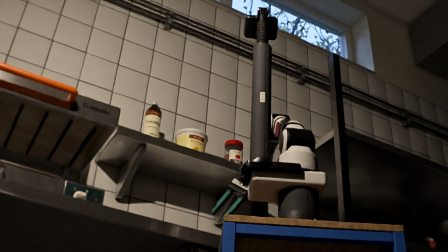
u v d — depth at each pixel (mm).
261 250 1221
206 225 2278
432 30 3710
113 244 1539
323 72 3183
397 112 3380
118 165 2169
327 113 3025
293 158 1346
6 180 1300
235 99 2713
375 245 1178
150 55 2566
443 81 3863
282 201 1304
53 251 1618
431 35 3703
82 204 1375
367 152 2177
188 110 2525
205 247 1527
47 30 2330
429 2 3780
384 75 3500
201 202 2320
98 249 1581
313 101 3012
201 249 1492
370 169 2293
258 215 2385
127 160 2124
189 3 2876
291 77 3014
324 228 1105
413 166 2262
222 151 2513
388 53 3653
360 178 2363
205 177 2227
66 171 1914
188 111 2522
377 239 1098
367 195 2499
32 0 2362
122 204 2124
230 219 1093
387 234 1107
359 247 1190
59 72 2262
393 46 3730
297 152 1354
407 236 2018
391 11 3871
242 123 2661
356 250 1206
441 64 3745
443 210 2618
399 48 3759
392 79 3526
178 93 2545
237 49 2827
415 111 3490
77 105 1646
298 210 1268
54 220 1411
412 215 2674
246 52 2847
